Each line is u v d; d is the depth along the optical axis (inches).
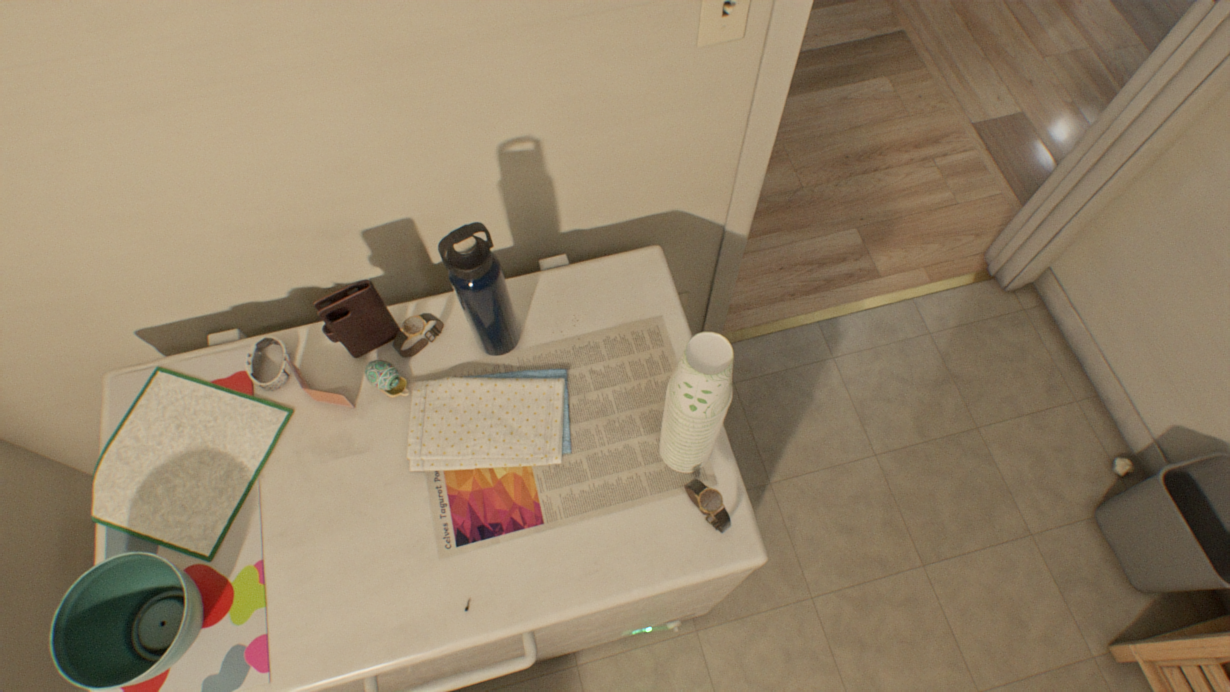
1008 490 75.61
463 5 33.75
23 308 44.34
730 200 53.56
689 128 45.56
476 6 33.98
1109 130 65.15
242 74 33.96
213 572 39.95
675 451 39.36
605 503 41.51
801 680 68.12
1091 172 68.77
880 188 92.00
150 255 43.10
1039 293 85.29
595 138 44.11
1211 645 57.21
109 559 36.15
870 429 78.50
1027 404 79.61
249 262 45.97
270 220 43.09
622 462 42.52
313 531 40.95
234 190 40.25
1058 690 67.68
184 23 31.07
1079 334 80.62
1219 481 66.84
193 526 40.93
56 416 56.20
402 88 37.05
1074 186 71.06
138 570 37.87
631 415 43.75
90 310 46.12
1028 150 94.41
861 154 94.31
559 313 46.73
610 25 36.94
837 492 75.61
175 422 43.55
